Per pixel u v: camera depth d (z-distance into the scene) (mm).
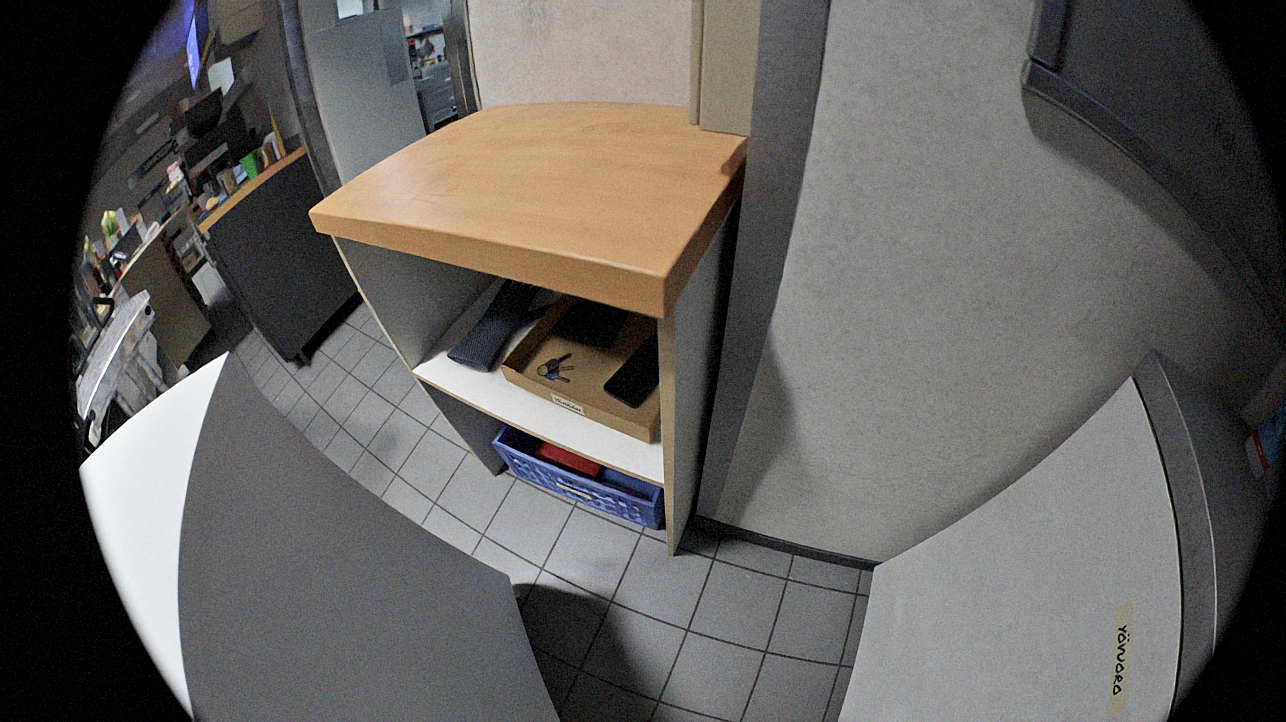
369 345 1347
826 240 316
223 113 797
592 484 826
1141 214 148
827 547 815
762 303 389
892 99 213
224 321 1446
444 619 395
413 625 316
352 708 137
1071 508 260
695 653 723
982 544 413
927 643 417
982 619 327
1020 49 138
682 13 444
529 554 873
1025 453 385
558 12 481
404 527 416
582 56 537
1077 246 206
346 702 136
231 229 706
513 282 835
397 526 398
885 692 438
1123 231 169
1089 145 150
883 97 215
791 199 300
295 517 208
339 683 145
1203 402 129
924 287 306
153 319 235
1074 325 249
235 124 724
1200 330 142
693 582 849
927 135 219
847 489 591
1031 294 258
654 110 531
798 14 193
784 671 682
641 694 646
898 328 347
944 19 154
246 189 721
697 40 248
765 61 227
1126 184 145
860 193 274
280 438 225
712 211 306
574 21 489
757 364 454
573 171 354
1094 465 244
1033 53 129
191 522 80
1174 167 95
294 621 142
